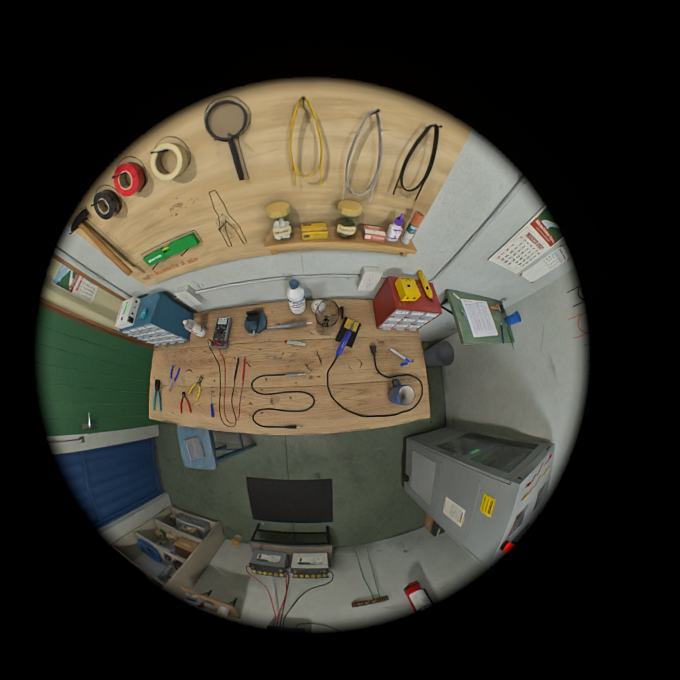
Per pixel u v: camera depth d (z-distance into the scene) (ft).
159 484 3.888
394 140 0.384
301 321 2.310
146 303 1.525
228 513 3.900
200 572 1.600
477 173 0.385
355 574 2.219
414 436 4.254
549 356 1.182
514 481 0.837
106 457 2.141
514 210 0.458
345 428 1.973
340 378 2.123
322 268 1.817
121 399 2.798
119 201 0.379
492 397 2.753
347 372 2.139
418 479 3.296
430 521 3.302
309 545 2.950
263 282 2.007
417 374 2.113
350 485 4.229
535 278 1.062
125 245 0.759
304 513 3.978
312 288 2.230
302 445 4.583
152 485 3.562
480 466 1.620
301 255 1.589
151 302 1.522
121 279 1.195
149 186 0.429
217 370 2.163
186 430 2.694
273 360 2.188
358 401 2.049
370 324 2.291
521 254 0.837
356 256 1.607
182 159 0.350
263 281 1.912
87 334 1.795
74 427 1.124
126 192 0.329
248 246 1.284
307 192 0.822
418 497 3.069
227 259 1.397
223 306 2.480
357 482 4.247
